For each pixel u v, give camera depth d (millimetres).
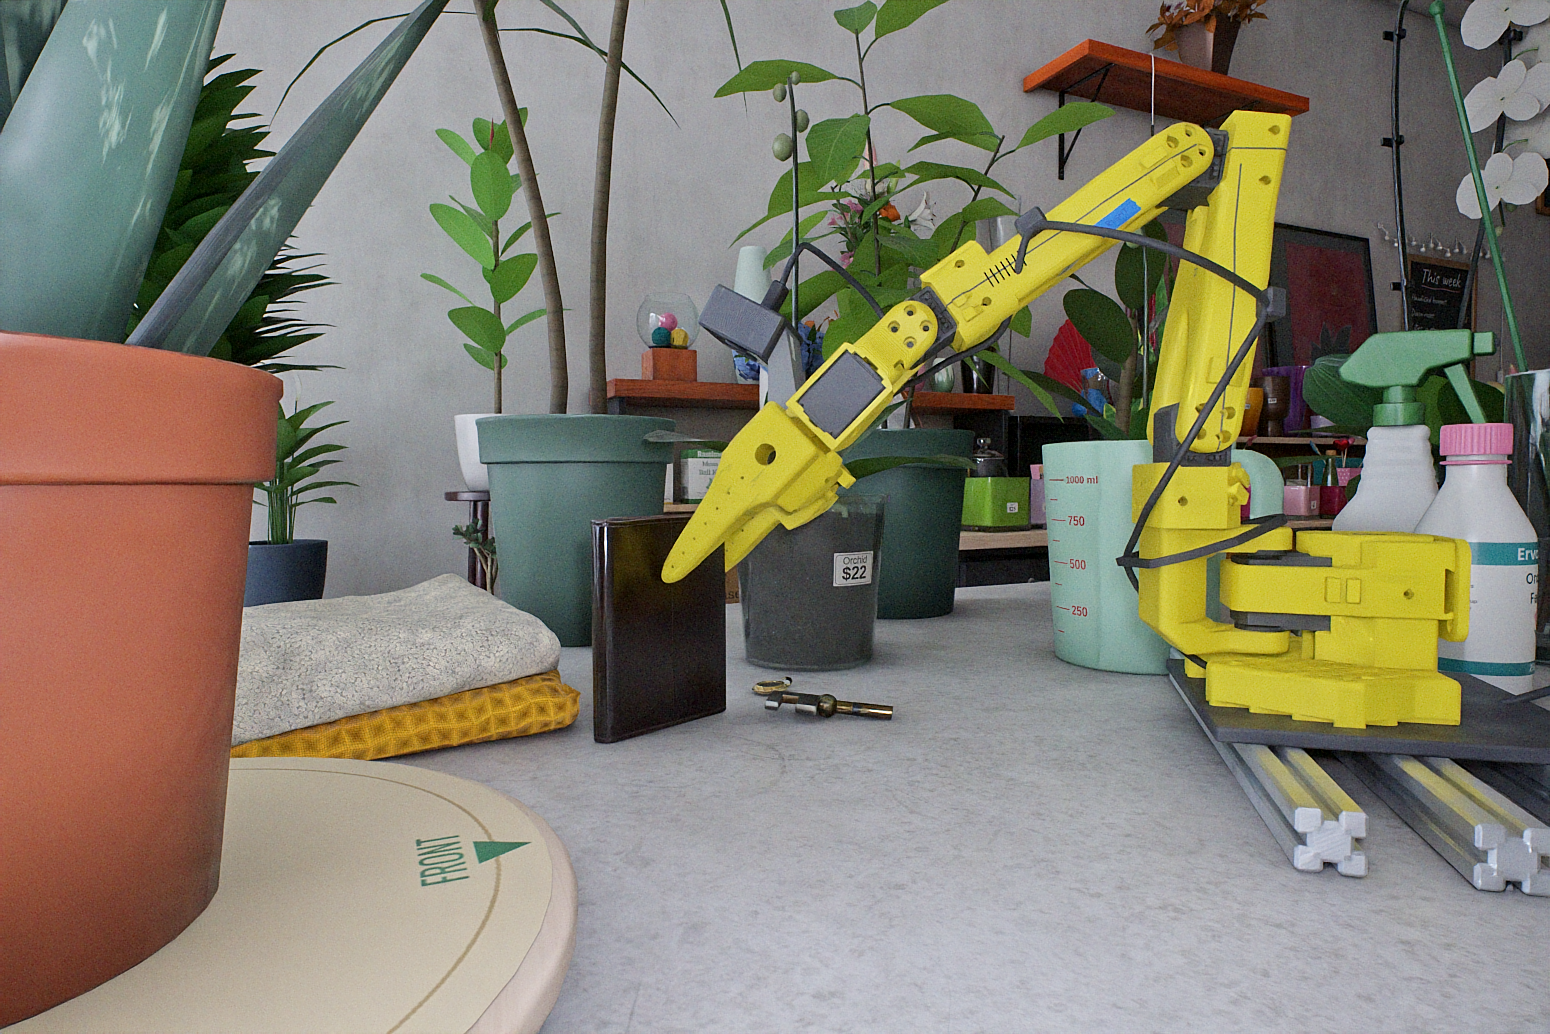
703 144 2547
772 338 436
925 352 397
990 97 2963
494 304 2100
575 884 214
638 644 420
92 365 149
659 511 690
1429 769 317
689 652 444
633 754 394
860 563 562
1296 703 348
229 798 266
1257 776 319
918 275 2585
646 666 424
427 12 251
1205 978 215
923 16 2841
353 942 183
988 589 973
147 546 165
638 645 420
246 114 1402
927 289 395
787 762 382
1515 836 257
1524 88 895
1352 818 267
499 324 2014
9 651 147
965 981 215
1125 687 514
